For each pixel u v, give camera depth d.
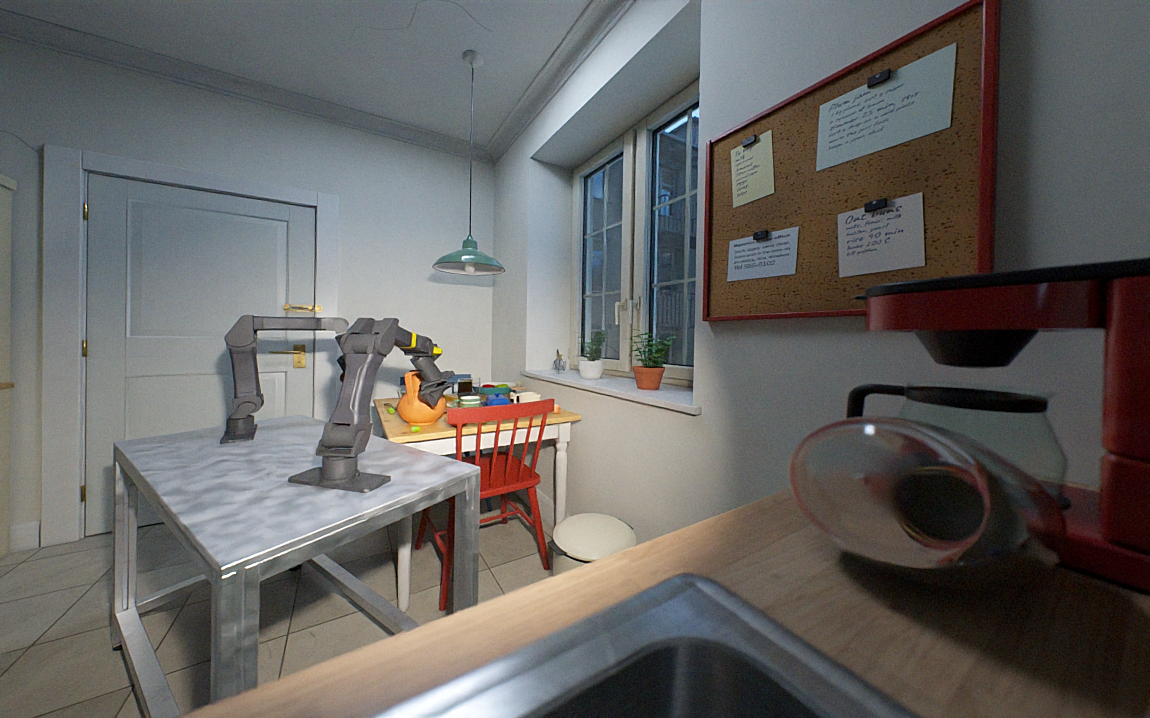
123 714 0.823
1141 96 0.439
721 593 0.256
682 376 1.350
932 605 0.251
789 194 0.777
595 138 1.747
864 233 0.662
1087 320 0.286
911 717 0.173
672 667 0.216
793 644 0.214
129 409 1.593
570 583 0.269
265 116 1.806
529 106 1.859
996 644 0.219
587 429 1.443
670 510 1.069
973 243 0.547
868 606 0.249
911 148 0.609
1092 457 0.465
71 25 1.412
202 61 1.592
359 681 0.192
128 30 1.433
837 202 0.700
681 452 1.036
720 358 0.931
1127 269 0.269
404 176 2.134
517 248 2.066
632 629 0.225
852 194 0.680
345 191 1.984
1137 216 0.440
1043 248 0.500
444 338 2.265
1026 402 0.343
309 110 1.878
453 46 1.496
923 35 0.598
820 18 0.741
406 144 2.136
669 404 1.044
